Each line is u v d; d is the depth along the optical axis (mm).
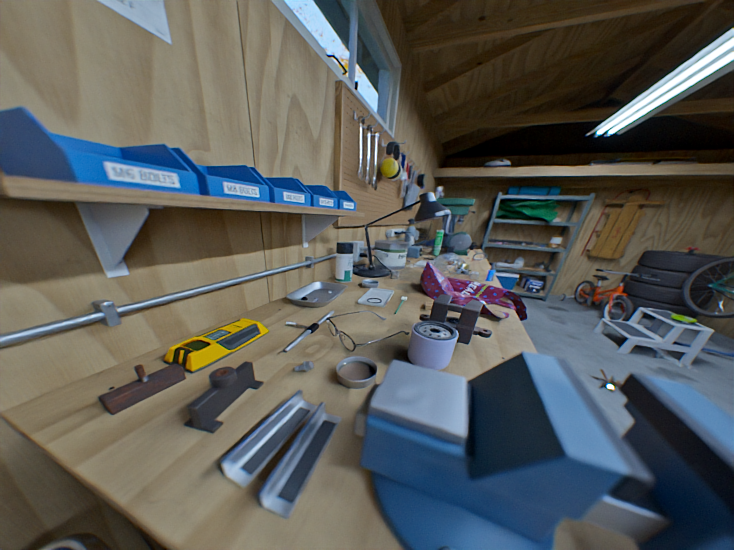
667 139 2508
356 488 221
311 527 191
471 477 156
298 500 209
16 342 272
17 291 274
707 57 947
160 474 224
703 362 1790
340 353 436
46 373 310
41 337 299
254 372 372
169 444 252
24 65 245
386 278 997
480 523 181
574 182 2803
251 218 547
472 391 231
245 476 224
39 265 284
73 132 284
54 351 312
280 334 493
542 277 3320
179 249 422
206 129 416
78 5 266
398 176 1131
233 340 422
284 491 213
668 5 890
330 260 938
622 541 193
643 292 2578
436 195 2532
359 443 265
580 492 127
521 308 752
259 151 525
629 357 1807
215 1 384
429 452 177
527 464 135
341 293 754
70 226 299
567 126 2740
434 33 1133
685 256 2304
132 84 320
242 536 184
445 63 1503
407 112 1359
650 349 1947
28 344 291
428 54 1392
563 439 131
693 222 2604
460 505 187
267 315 580
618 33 1624
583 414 149
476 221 3360
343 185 847
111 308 337
